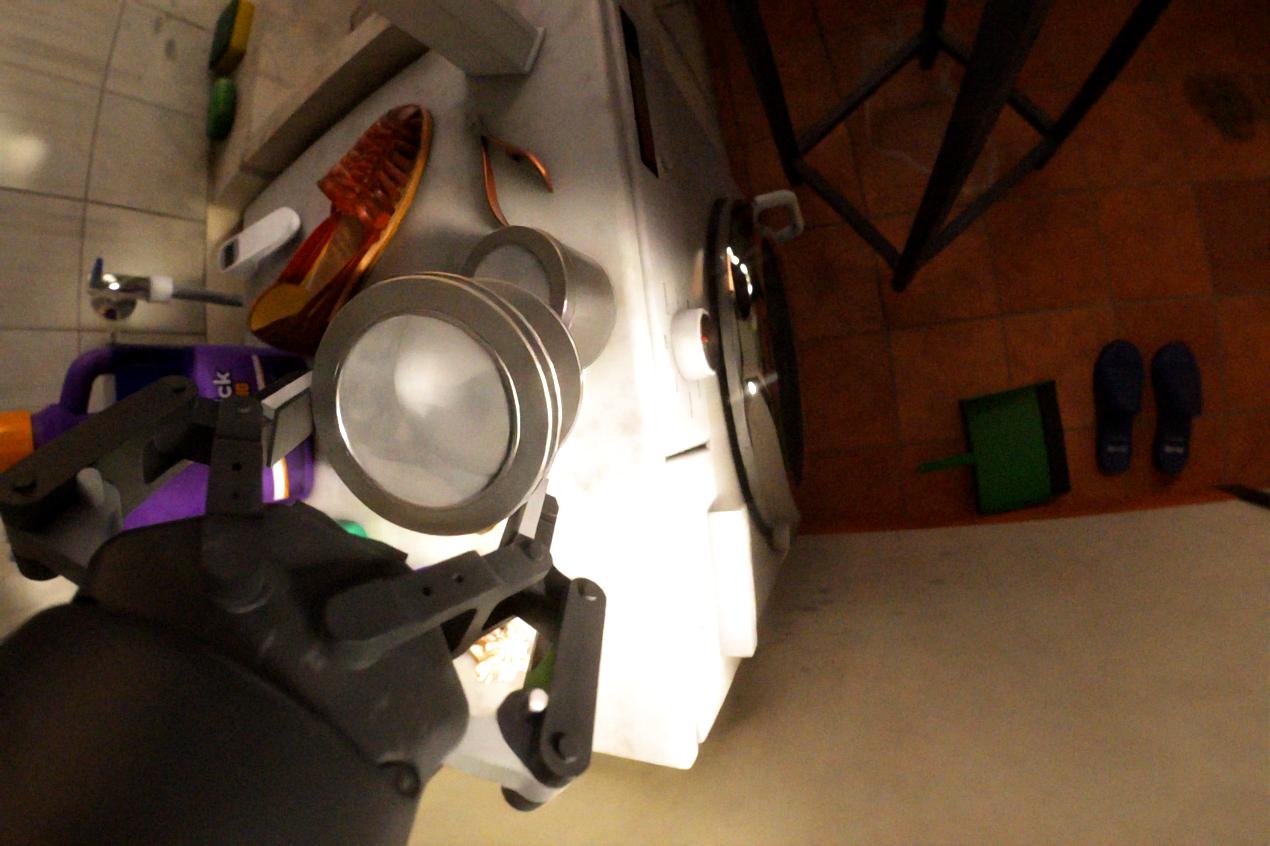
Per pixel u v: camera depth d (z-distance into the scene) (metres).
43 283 0.301
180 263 0.444
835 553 0.840
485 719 0.091
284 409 0.118
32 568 0.058
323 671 0.073
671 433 0.301
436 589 0.097
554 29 0.275
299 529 0.093
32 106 0.257
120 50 0.329
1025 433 0.843
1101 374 0.743
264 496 0.385
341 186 0.308
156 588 0.063
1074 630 0.409
